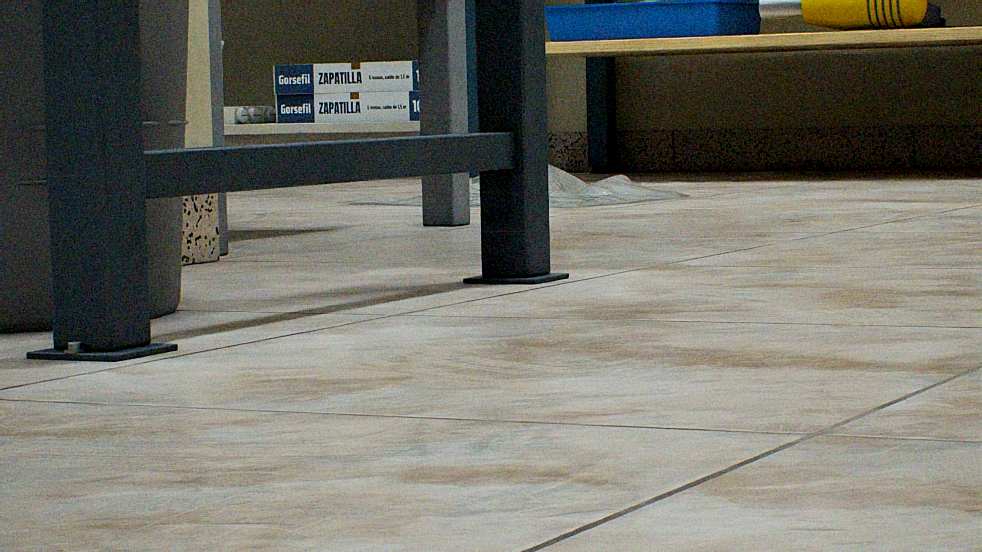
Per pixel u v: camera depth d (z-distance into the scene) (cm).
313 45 449.5
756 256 200.2
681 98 418.1
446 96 257.7
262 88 455.3
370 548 74.0
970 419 99.4
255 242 238.1
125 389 117.2
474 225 259.7
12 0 145.3
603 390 112.1
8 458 95.1
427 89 258.7
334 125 419.2
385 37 442.5
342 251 220.4
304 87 425.0
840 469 87.2
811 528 75.6
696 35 372.9
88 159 130.8
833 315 146.4
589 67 417.8
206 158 140.6
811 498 81.1
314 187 386.7
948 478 84.6
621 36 378.5
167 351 134.2
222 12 458.0
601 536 75.1
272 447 96.2
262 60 454.8
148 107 153.1
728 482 84.9
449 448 94.7
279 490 85.5
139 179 133.3
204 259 208.6
